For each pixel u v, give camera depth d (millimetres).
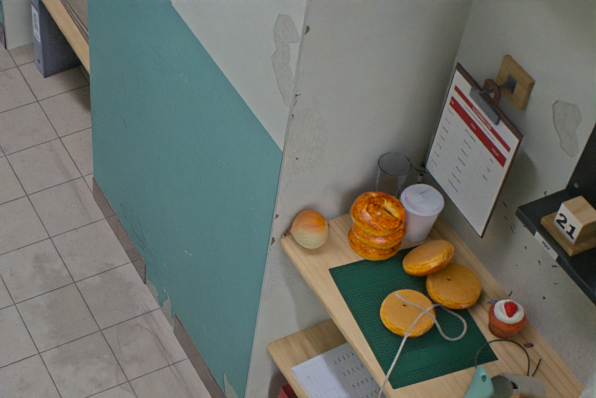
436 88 2302
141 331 3393
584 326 2161
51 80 4056
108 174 3466
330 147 2301
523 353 2275
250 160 2411
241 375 2949
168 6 2544
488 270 2400
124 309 3443
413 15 2096
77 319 3423
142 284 3500
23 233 3629
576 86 1954
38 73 4079
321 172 2355
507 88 2105
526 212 2025
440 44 2197
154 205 3143
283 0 2026
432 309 2286
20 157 3830
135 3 2734
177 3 2489
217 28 2336
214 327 3020
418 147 2439
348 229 2476
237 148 2454
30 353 3351
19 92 4021
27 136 3889
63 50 4004
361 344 2293
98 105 3314
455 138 2246
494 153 2137
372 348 2284
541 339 2295
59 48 3988
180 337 3330
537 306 2281
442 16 2135
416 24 2120
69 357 3341
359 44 2093
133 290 3486
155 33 2678
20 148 3856
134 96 2981
